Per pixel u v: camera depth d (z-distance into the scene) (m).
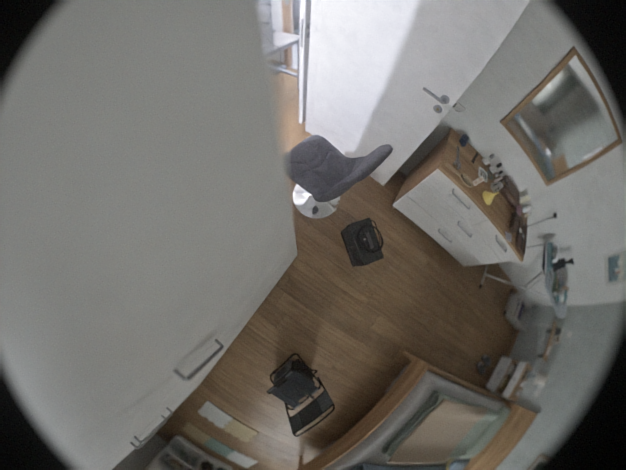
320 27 0.710
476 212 0.867
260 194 0.206
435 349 1.321
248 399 1.197
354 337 1.364
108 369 0.080
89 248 0.051
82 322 0.052
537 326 0.969
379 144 1.273
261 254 0.387
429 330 1.369
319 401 0.900
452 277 1.484
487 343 1.296
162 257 0.112
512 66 0.299
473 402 0.736
